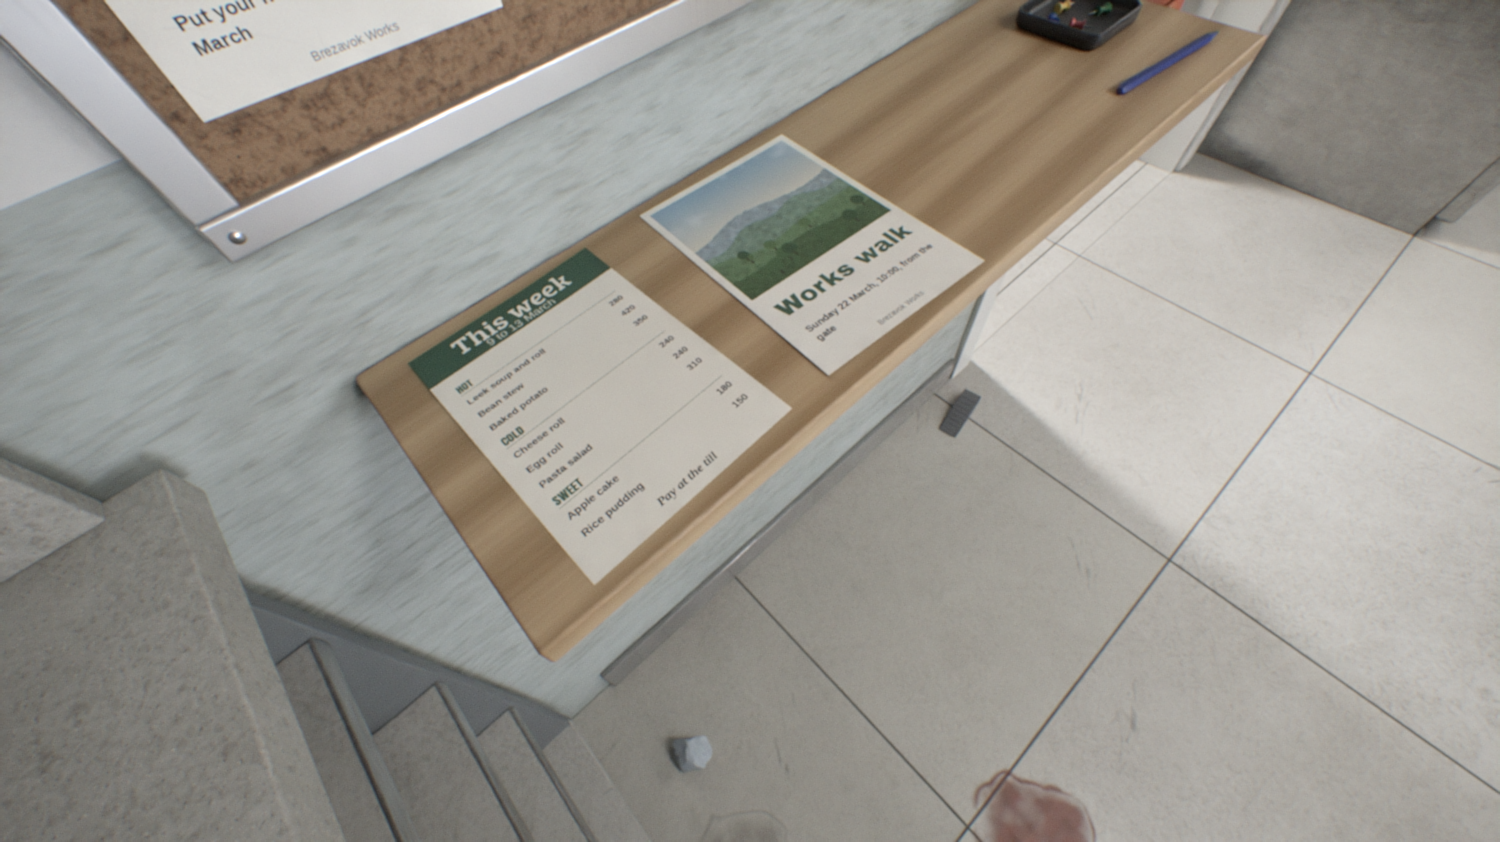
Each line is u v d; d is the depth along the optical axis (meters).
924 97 0.520
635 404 0.361
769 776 1.035
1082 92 0.506
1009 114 0.497
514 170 0.383
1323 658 1.070
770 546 1.265
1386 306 1.486
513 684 0.848
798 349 0.374
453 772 0.579
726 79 0.454
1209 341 1.468
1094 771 1.004
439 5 0.288
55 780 0.243
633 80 0.402
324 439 0.407
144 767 0.243
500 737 0.775
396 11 0.278
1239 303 1.526
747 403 0.355
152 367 0.313
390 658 0.547
